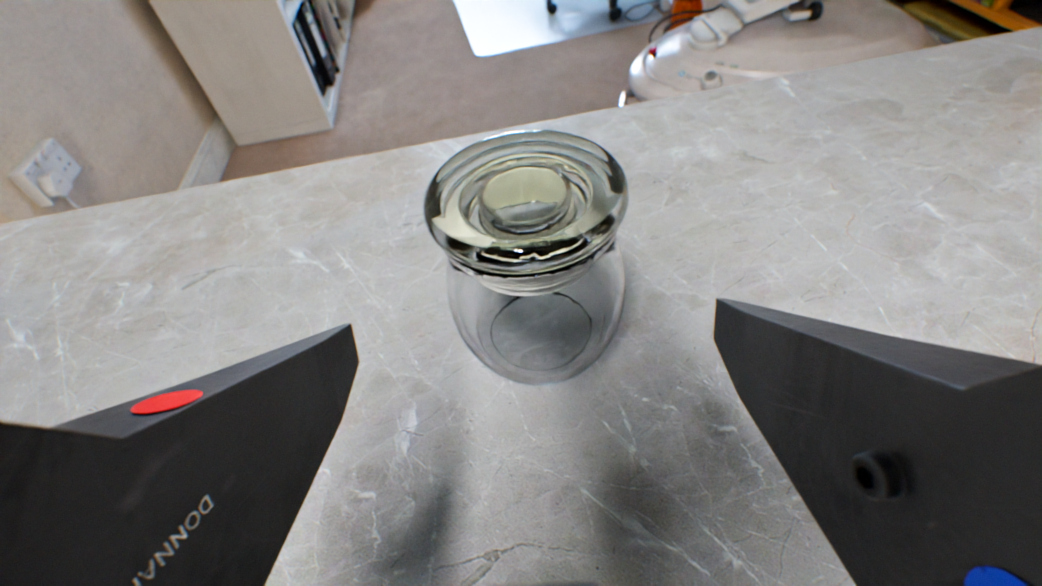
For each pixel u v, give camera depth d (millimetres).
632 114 325
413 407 200
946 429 56
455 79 2203
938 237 230
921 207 243
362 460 188
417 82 2223
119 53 1479
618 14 2406
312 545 170
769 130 298
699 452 176
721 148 291
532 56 2272
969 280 212
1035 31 340
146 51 1608
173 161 1640
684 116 317
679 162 287
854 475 67
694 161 286
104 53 1417
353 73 2354
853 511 72
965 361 61
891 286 214
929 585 60
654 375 198
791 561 152
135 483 58
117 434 58
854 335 75
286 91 1885
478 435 189
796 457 83
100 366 232
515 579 156
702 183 272
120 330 246
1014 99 292
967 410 53
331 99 2096
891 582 66
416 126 1973
